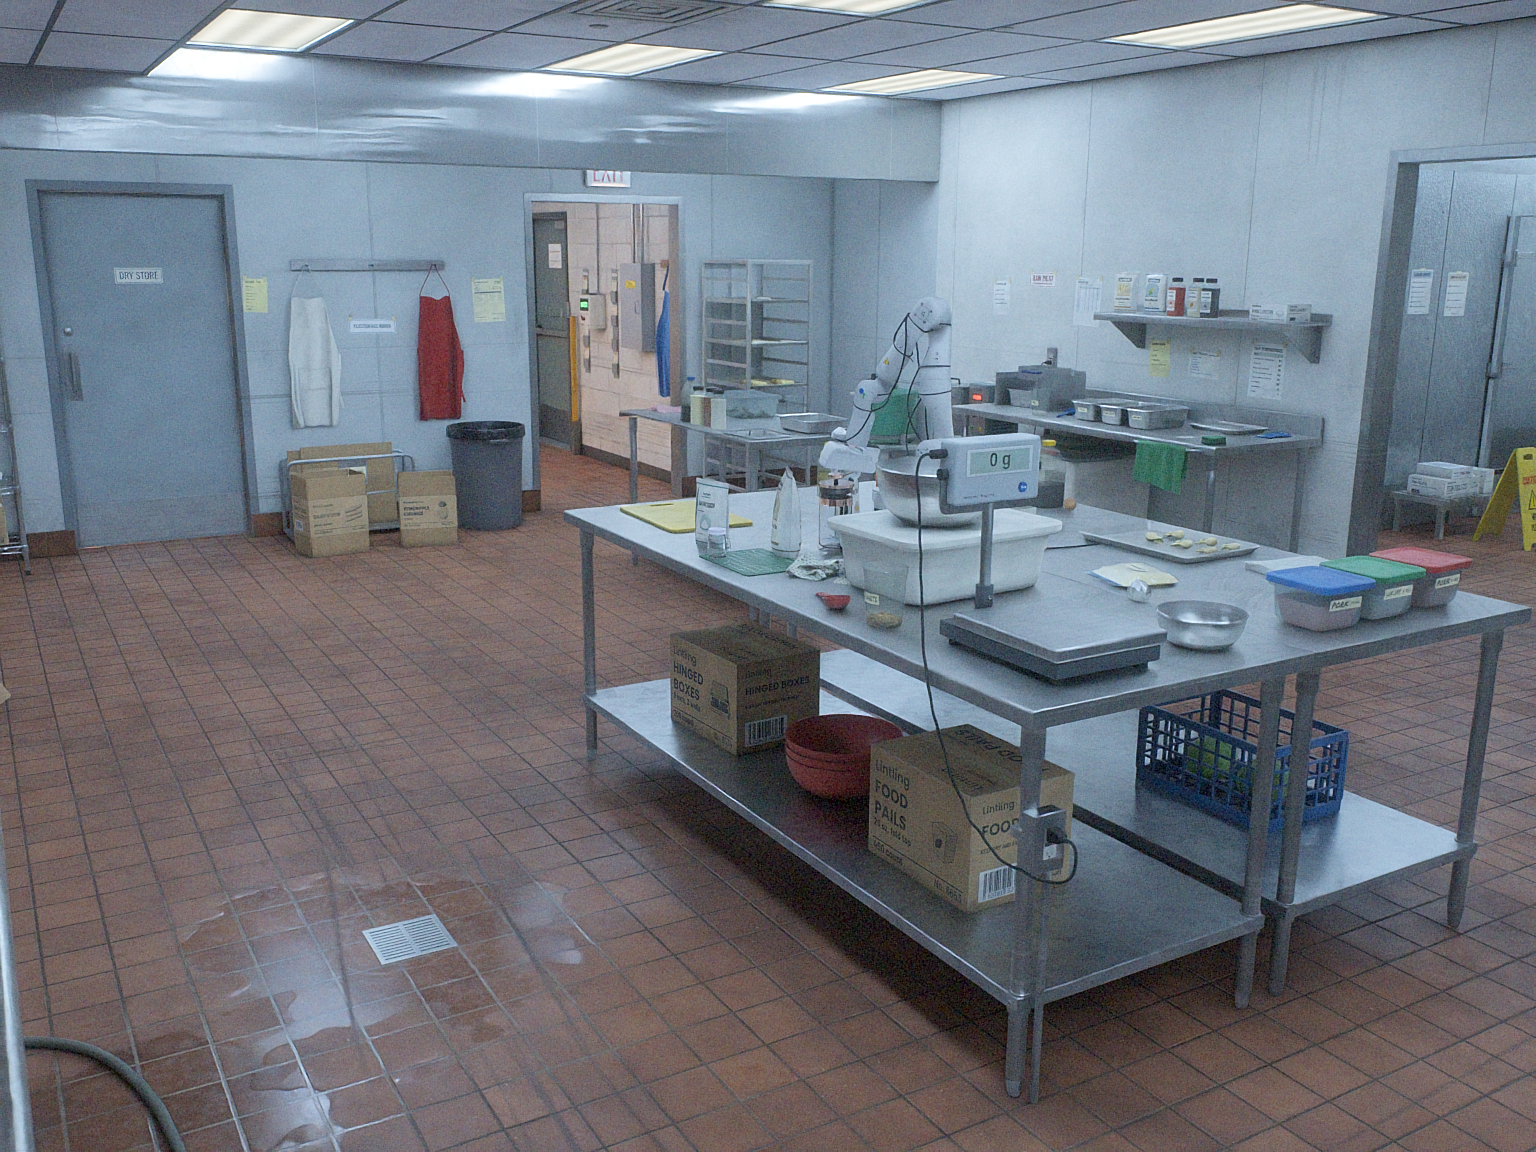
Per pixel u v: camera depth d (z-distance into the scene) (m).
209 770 4.818
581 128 7.854
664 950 3.602
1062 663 2.843
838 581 3.748
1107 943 3.144
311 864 4.091
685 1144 2.823
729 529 4.444
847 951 3.602
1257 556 4.096
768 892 3.930
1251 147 6.970
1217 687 2.969
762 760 4.255
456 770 4.831
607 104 7.902
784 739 4.382
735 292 9.968
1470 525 9.269
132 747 5.034
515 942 3.639
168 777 4.753
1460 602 3.571
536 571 7.801
